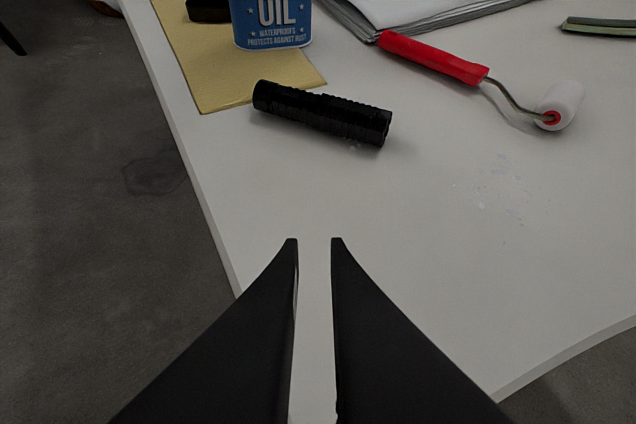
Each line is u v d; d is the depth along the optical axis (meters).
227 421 0.061
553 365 0.249
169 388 0.067
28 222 1.179
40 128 1.450
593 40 0.528
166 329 0.983
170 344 0.960
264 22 0.450
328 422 0.217
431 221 0.315
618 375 0.981
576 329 0.261
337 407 0.080
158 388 0.067
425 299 0.269
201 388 0.067
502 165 0.363
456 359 0.243
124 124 1.495
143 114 1.541
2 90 1.570
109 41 1.879
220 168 0.342
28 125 1.455
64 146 1.397
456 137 0.388
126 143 1.426
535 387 0.942
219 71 0.441
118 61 1.776
